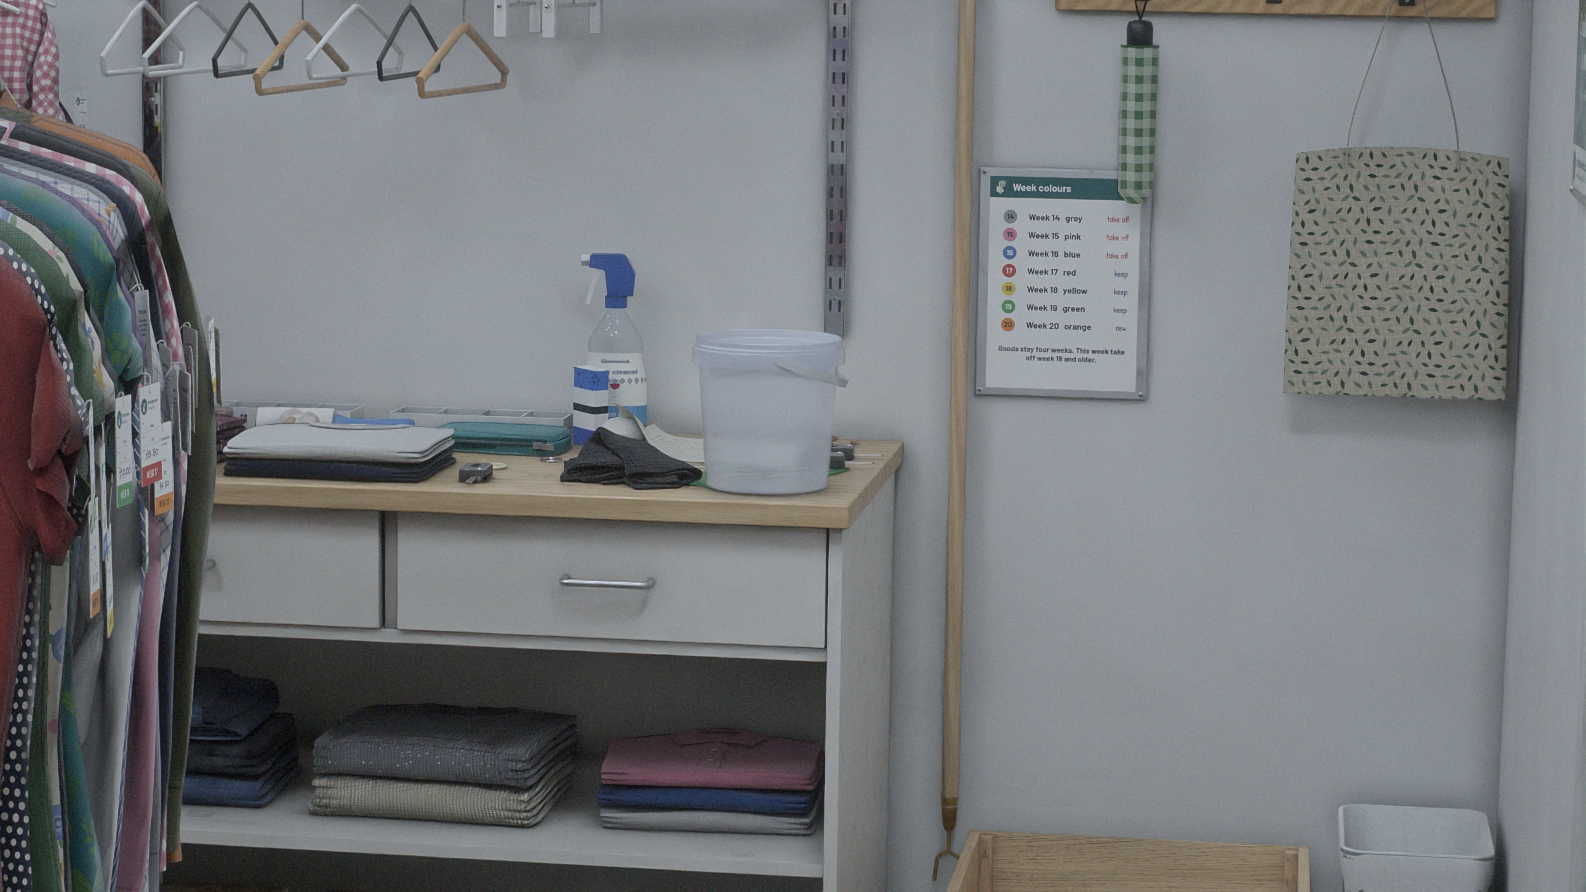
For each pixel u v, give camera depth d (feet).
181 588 10.657
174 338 10.077
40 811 7.315
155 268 10.094
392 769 14.914
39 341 6.763
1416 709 15.738
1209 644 15.837
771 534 14.158
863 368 15.900
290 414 15.298
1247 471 15.705
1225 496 15.735
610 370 15.698
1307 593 15.740
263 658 16.435
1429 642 15.688
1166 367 15.695
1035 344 15.738
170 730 10.078
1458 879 14.849
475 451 15.288
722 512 14.068
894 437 15.922
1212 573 15.791
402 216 16.122
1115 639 15.898
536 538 14.306
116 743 8.608
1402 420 15.571
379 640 14.493
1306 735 15.828
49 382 6.700
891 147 15.744
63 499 6.781
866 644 15.047
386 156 16.095
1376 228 15.195
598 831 14.829
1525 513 14.612
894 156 15.748
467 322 16.145
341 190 16.149
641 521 14.232
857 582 14.650
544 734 15.111
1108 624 15.894
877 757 15.614
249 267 16.264
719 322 15.970
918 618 16.020
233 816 14.980
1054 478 15.839
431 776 14.894
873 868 15.611
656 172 15.918
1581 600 11.739
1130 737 15.950
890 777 16.142
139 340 8.278
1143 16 15.498
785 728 16.106
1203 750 15.908
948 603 15.838
